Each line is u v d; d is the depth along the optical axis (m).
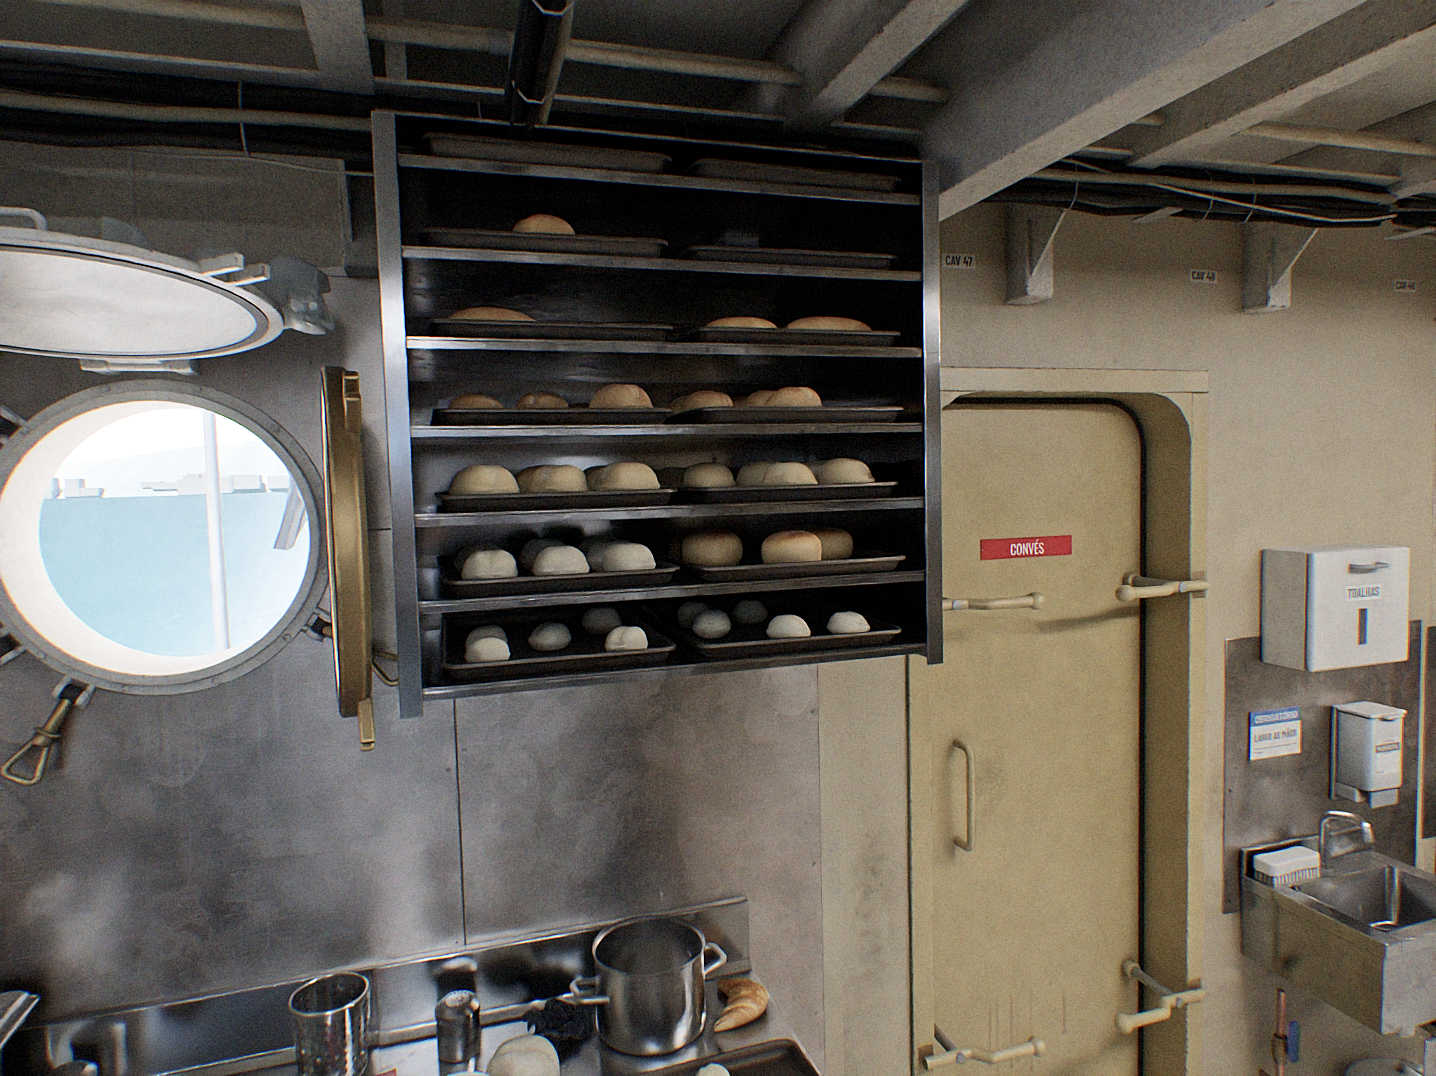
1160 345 1.904
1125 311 1.871
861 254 1.198
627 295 1.313
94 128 1.037
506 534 1.499
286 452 1.371
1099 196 1.451
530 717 1.533
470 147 1.031
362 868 1.463
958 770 1.948
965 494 1.917
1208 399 1.937
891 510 1.369
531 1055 1.333
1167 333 1.908
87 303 1.007
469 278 1.177
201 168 1.341
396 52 1.118
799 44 1.208
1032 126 1.096
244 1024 1.403
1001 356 1.784
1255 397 1.991
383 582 1.448
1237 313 1.962
